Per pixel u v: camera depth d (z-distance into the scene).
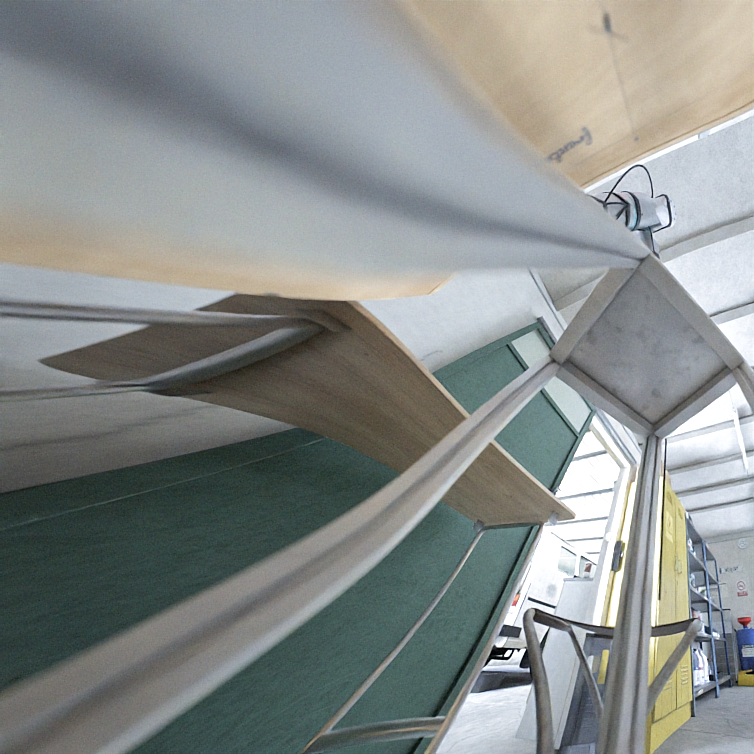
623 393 0.555
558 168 0.233
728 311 1.977
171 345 0.336
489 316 1.220
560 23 0.123
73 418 0.411
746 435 2.967
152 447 0.428
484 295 1.207
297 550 0.127
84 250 0.180
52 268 0.191
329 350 0.332
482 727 1.175
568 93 0.153
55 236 0.172
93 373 0.371
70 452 0.405
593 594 1.508
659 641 1.229
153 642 0.108
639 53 0.148
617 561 1.711
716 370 0.516
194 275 0.203
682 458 3.244
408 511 0.165
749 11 0.158
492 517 0.715
